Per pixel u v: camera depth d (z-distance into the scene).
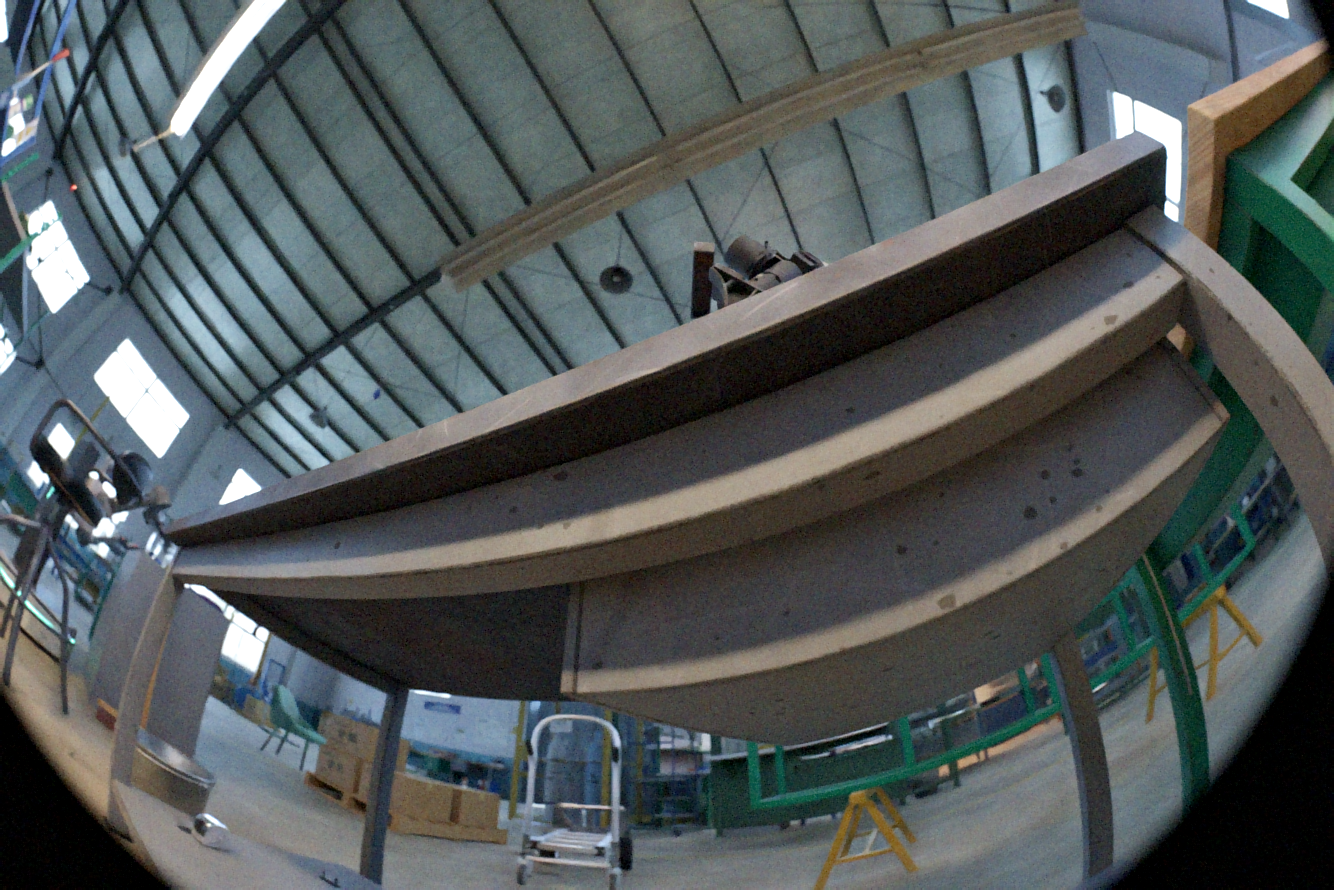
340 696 10.232
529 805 1.304
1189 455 0.131
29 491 2.080
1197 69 2.611
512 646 0.594
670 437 0.303
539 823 3.274
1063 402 0.205
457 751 7.934
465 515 0.331
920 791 2.183
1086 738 0.254
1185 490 0.157
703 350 0.282
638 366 0.299
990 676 0.412
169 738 0.615
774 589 0.240
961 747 1.212
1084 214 0.217
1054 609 0.235
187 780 0.281
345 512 0.398
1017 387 0.199
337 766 1.785
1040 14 1.460
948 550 0.202
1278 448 0.066
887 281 0.251
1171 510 0.171
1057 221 0.222
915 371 0.245
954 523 0.212
